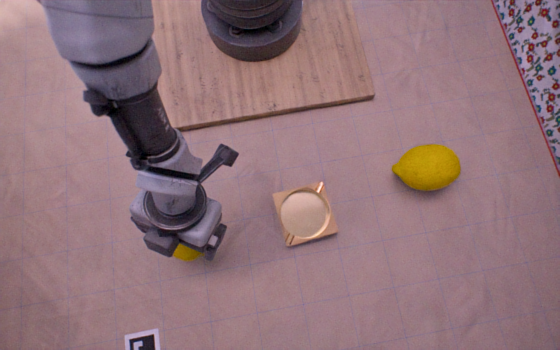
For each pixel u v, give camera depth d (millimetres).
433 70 542
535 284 460
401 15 568
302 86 517
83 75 161
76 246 478
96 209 491
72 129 522
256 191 495
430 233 478
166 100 513
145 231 407
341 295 459
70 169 506
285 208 485
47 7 137
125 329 450
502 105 526
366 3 574
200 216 327
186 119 505
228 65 527
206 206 336
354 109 526
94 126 523
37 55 555
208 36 540
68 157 511
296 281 464
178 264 471
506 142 511
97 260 473
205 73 524
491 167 501
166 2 557
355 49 532
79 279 467
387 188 495
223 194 495
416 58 547
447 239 476
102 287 464
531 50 512
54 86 540
